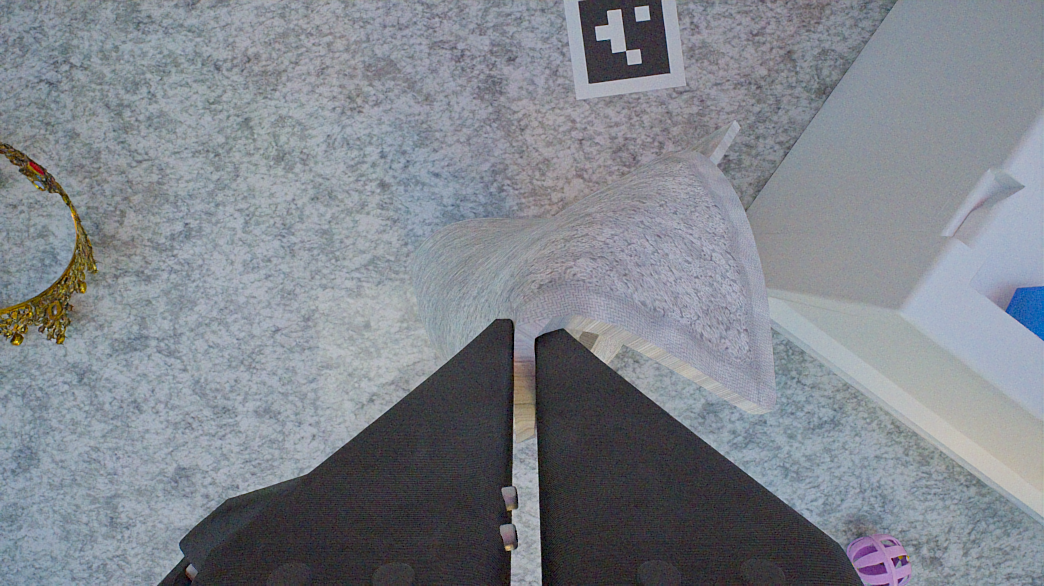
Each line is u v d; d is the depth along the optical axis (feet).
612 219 0.594
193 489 1.881
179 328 1.856
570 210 0.759
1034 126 0.877
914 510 1.896
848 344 1.601
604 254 0.524
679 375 1.871
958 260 0.882
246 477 1.880
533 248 0.605
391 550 0.243
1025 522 1.900
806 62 1.827
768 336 0.606
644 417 0.334
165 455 1.875
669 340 0.507
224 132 1.828
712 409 1.877
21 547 1.888
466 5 1.814
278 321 1.857
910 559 1.903
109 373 1.862
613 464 0.295
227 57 1.818
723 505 0.266
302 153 1.833
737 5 1.818
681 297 0.550
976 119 1.015
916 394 1.609
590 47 1.821
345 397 1.869
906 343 1.190
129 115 1.824
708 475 0.286
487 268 0.835
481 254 1.067
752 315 0.605
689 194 0.712
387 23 1.815
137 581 1.895
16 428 1.869
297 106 1.826
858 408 1.879
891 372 1.561
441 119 1.830
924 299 0.885
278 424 1.872
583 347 0.420
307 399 1.869
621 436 0.317
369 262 1.850
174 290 1.851
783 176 1.727
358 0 1.812
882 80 1.509
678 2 1.816
